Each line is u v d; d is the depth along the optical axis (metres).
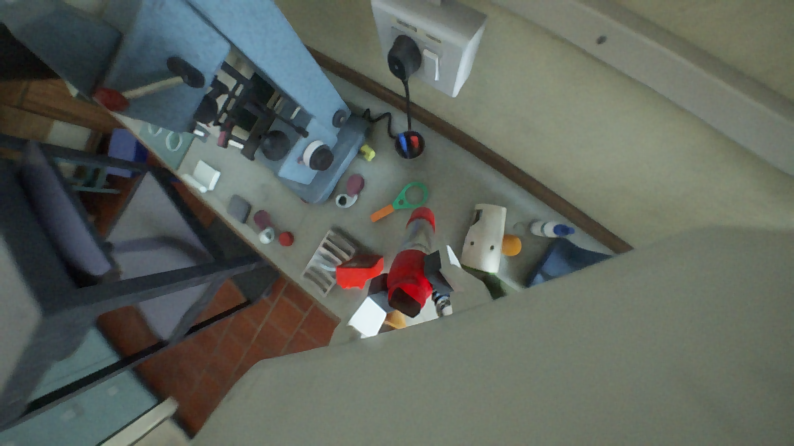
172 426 1.458
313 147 0.360
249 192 0.524
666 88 0.124
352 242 0.481
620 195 0.264
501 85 0.236
